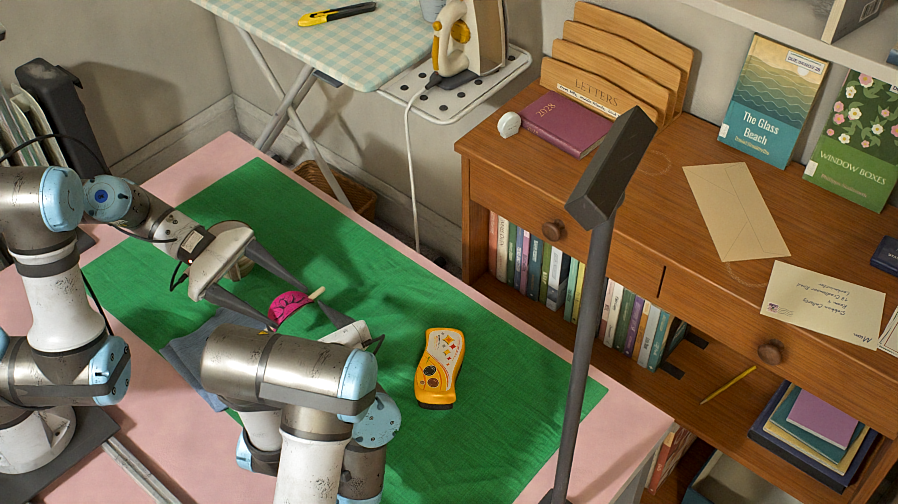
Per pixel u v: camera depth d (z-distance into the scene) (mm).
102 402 1092
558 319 1747
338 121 2431
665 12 1510
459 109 1561
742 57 1461
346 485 1036
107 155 2481
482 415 1273
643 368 1665
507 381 1313
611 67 1534
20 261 1005
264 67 2090
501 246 1739
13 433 1146
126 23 2324
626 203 1419
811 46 1148
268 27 1703
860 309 1264
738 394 1624
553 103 1570
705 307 1362
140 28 2365
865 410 1265
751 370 1653
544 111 1555
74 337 1054
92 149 2154
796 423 1516
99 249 1504
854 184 1401
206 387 891
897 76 1096
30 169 979
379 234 1526
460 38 1571
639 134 709
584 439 1246
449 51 1627
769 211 1405
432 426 1259
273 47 2428
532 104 1568
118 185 1167
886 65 1099
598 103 1563
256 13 1737
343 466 1031
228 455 1231
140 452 1235
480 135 1538
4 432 1142
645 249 1357
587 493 1189
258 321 1384
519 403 1286
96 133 2416
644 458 1229
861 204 1408
